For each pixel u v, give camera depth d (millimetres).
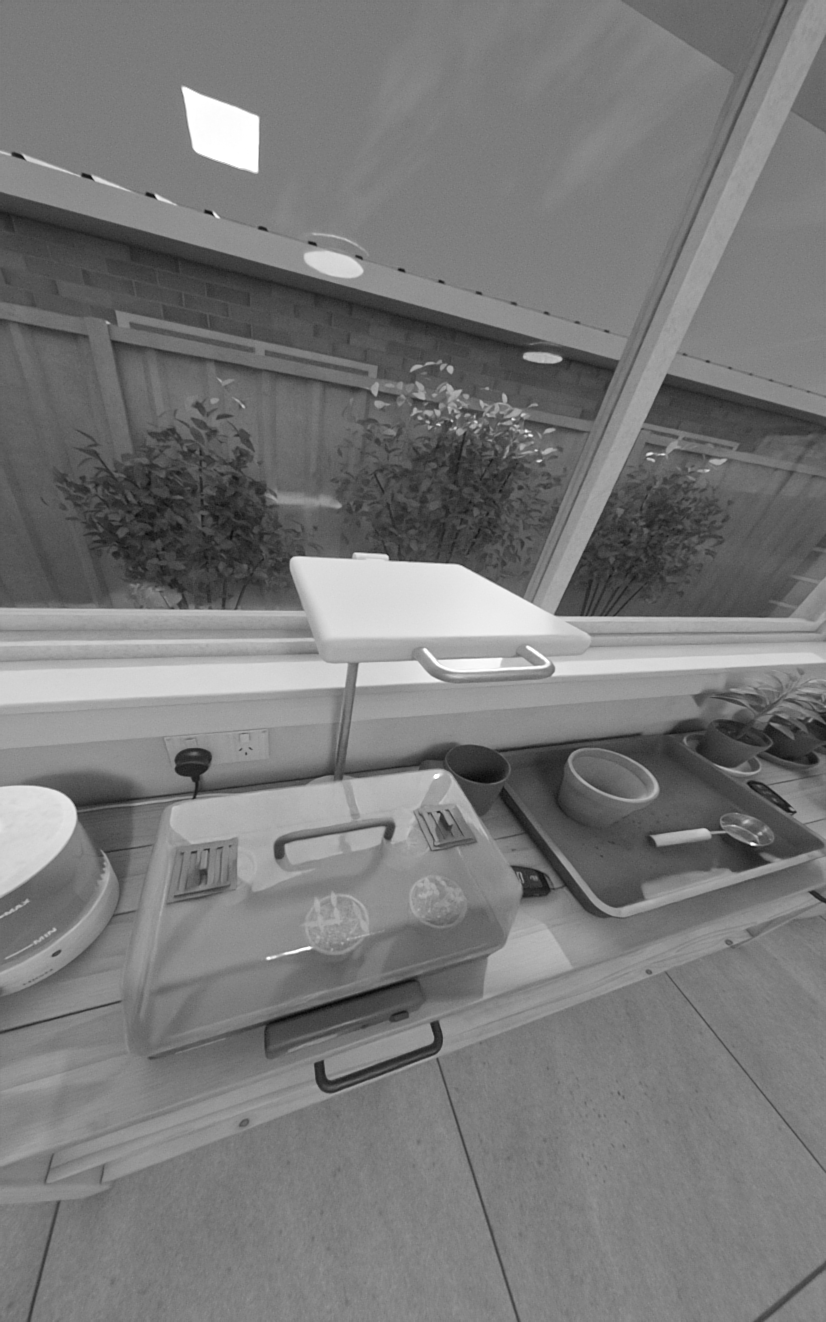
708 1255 621
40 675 438
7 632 477
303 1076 537
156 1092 289
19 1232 572
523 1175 672
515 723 676
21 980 318
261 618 561
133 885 422
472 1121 722
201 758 494
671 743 741
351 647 158
